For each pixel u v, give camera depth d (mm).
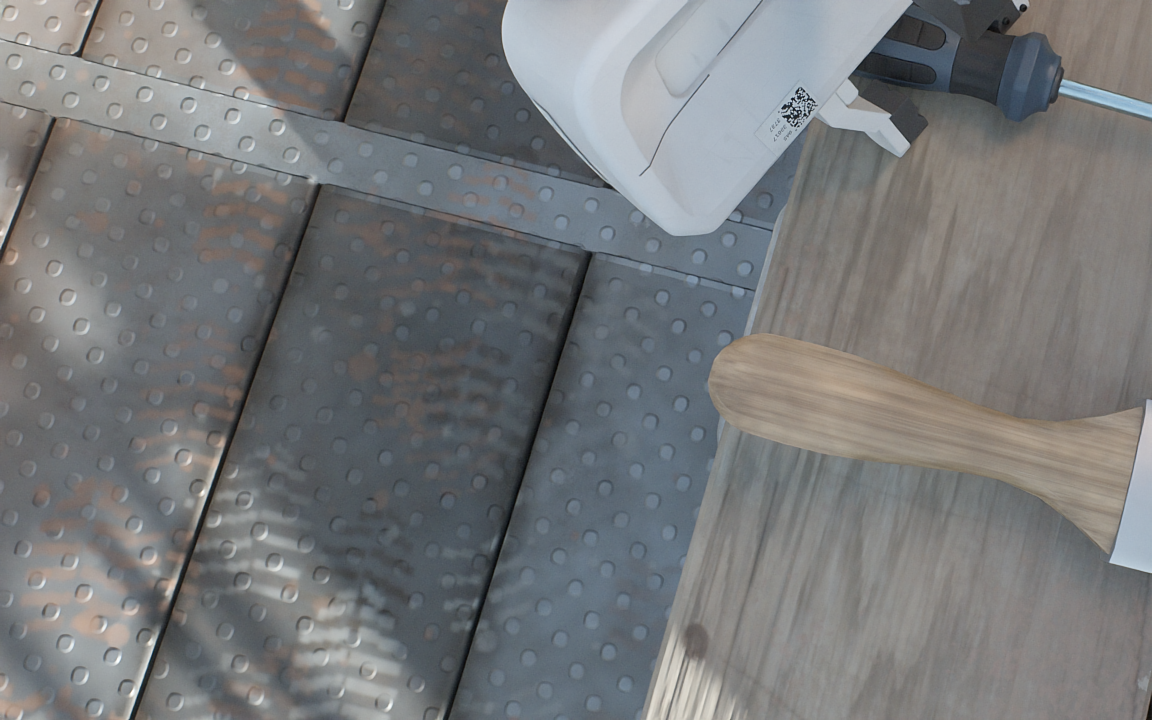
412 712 1202
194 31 1323
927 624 389
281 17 1324
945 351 404
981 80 397
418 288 1273
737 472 398
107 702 1207
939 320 405
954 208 412
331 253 1281
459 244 1281
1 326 1271
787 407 351
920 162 415
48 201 1293
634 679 1205
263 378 1259
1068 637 388
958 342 404
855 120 380
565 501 1235
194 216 1289
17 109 1310
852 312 406
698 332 1263
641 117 316
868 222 411
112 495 1240
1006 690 385
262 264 1279
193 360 1263
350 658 1211
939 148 415
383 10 1328
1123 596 390
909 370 403
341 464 1244
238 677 1209
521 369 1258
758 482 397
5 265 1282
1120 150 415
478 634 1215
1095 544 393
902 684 386
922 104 418
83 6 1329
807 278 408
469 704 1203
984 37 397
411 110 1306
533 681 1206
